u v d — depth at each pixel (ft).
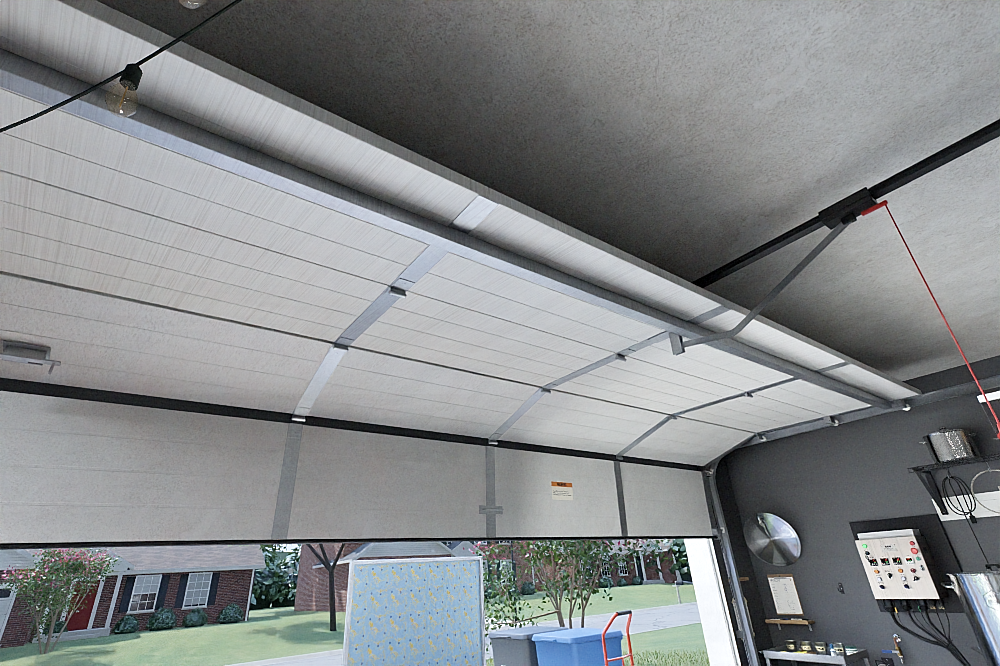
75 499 6.472
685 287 6.356
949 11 4.263
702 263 7.543
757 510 15.499
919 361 11.980
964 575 10.064
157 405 7.628
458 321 6.882
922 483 12.499
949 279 8.447
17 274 5.447
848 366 9.319
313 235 5.003
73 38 3.132
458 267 5.661
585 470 12.115
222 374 7.257
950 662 11.438
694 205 6.320
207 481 7.389
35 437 6.443
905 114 5.222
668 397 10.554
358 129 3.971
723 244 7.128
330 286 5.899
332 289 5.962
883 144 5.582
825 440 14.423
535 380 9.202
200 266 5.406
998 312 9.745
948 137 5.550
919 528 12.264
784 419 12.728
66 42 3.153
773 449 15.517
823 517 14.041
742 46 4.422
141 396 7.551
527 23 4.122
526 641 16.565
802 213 6.600
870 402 10.987
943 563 11.789
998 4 4.238
